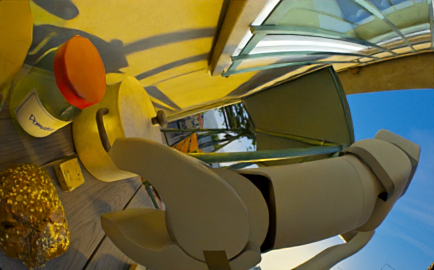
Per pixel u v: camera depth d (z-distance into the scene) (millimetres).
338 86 641
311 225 65
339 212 63
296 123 1230
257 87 1553
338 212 63
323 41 441
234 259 60
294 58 567
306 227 66
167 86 595
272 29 202
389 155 63
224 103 2165
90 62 103
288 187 78
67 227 92
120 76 327
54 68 64
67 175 128
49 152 116
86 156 178
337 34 226
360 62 577
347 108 651
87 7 87
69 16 80
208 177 74
